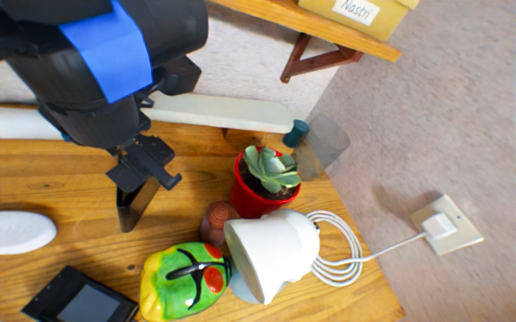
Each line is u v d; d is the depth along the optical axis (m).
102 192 0.402
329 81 0.669
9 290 0.284
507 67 0.339
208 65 0.515
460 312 0.390
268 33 0.500
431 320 0.430
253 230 0.240
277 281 0.222
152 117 0.434
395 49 0.392
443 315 0.412
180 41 0.156
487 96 0.359
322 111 0.696
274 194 0.420
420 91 0.447
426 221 0.408
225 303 0.361
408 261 0.467
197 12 0.154
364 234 0.562
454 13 0.397
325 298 0.426
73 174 0.403
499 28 0.346
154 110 0.430
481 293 0.365
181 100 0.476
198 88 0.554
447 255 0.407
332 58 0.431
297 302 0.402
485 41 0.361
